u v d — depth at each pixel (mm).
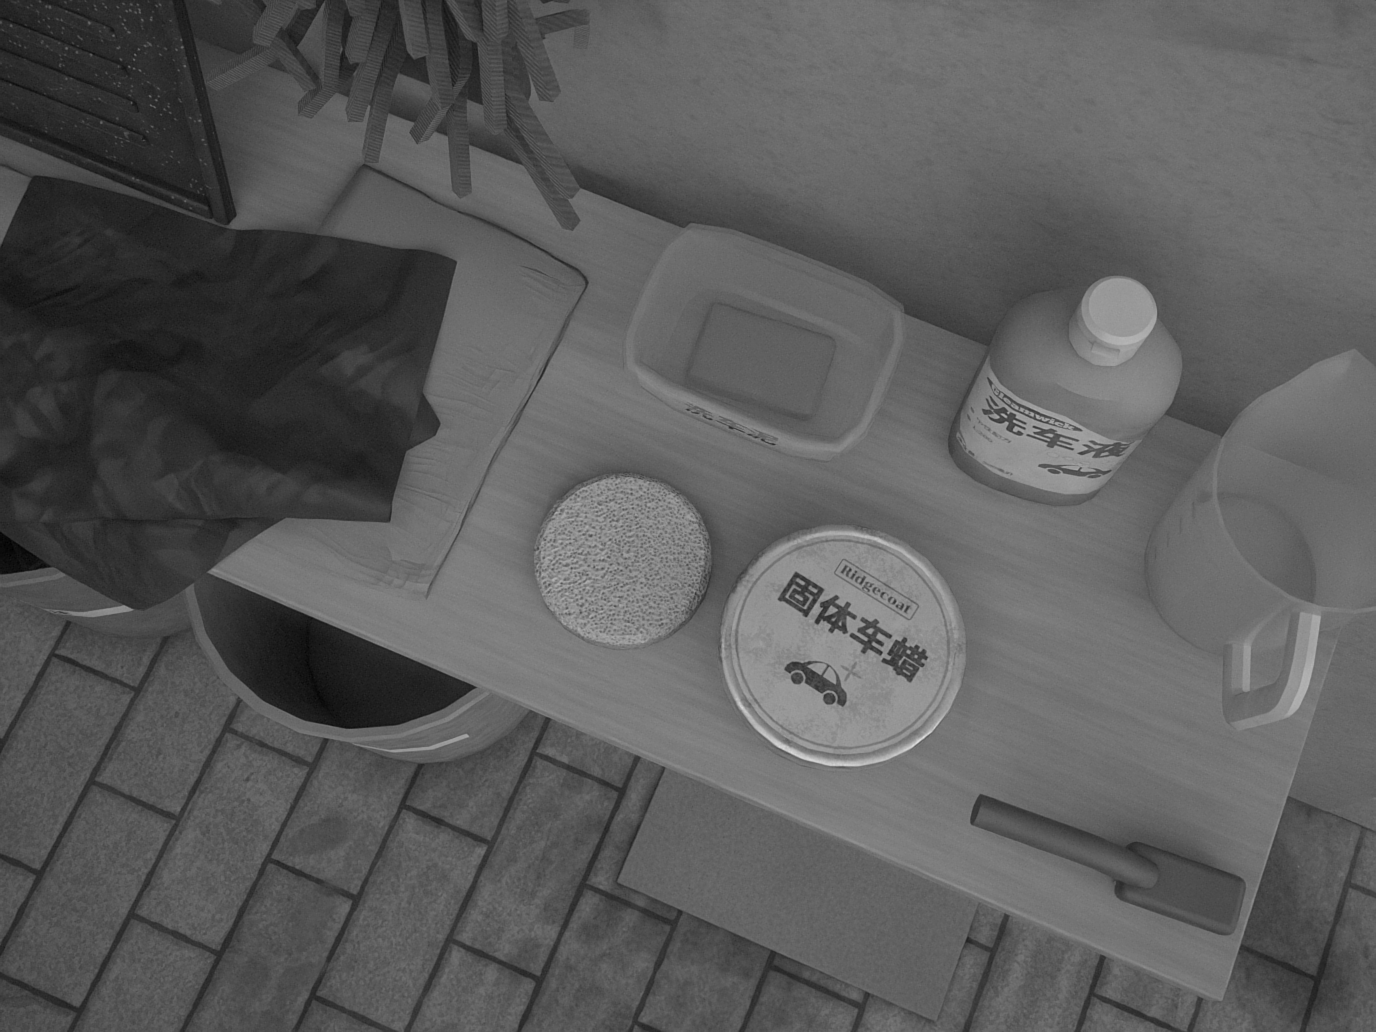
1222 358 869
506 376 908
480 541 889
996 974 1597
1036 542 889
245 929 1608
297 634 1637
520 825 1636
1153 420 760
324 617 878
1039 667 870
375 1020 1585
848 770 815
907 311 972
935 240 877
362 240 926
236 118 960
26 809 1640
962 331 966
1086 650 873
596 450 904
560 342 921
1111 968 1599
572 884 1620
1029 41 686
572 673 869
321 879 1622
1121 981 1596
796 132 832
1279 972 1598
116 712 1668
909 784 853
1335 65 623
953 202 833
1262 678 869
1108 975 1597
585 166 969
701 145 886
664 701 865
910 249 898
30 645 1687
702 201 948
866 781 853
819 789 852
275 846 1630
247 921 1610
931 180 821
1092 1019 1586
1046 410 768
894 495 897
